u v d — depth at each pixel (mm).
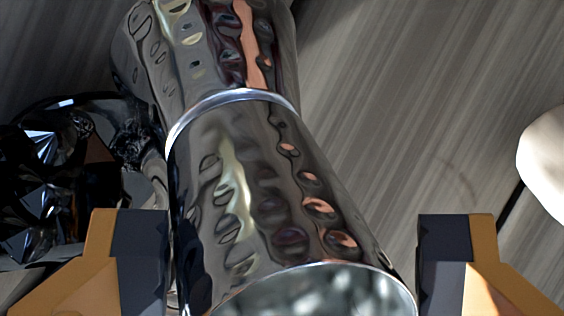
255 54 316
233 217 279
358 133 424
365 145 428
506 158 457
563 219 425
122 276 281
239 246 273
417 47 415
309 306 310
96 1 360
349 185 435
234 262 271
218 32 317
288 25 333
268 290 315
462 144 445
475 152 450
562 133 428
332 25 397
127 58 327
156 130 318
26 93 367
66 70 368
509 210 477
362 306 301
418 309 287
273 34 324
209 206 285
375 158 433
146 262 279
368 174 435
